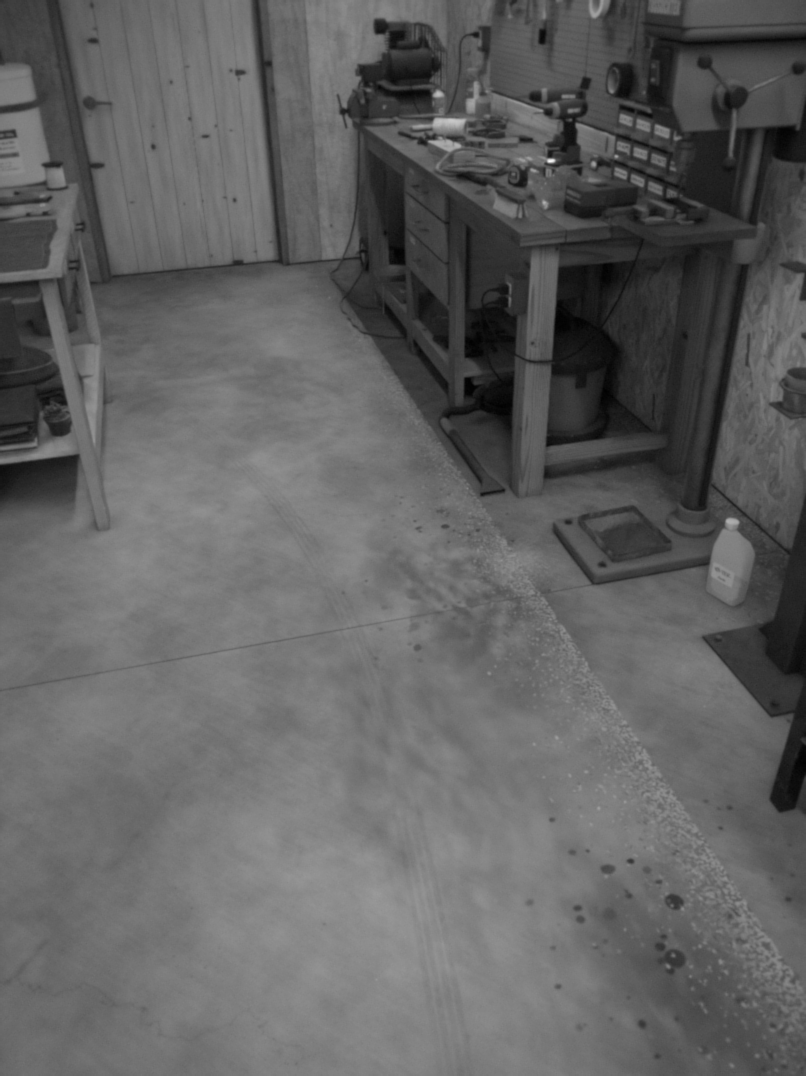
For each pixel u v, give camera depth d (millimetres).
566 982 1646
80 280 3558
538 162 3349
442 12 4995
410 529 2953
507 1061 1530
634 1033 1566
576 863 1861
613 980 1648
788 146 2247
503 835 1924
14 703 2295
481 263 3466
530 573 2731
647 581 2685
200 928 1752
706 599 2606
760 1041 1549
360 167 5311
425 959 1689
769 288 2674
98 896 1816
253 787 2048
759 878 1822
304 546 2880
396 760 2109
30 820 1980
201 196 5257
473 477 3237
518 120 4208
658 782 2038
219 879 1845
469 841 1913
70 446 2926
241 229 5411
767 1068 1512
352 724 2210
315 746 2151
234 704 2277
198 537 2936
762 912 1758
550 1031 1572
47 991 1650
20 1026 1596
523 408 2923
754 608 2566
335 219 5429
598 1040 1557
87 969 1684
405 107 4663
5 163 4382
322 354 4261
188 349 4349
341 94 5080
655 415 3454
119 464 3372
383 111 4252
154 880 1846
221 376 4061
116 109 4916
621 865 1855
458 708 2250
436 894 1806
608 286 3662
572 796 2009
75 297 4767
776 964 1664
